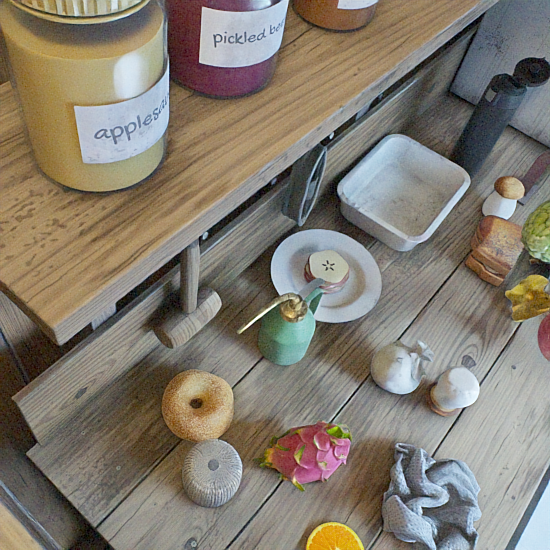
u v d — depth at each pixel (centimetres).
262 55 37.6
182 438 78.9
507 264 96.8
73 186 32.9
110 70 27.0
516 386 89.5
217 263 84.7
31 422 68.8
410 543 74.4
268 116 39.5
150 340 82.4
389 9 49.4
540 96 116.8
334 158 97.4
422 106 121.9
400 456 76.7
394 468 75.5
